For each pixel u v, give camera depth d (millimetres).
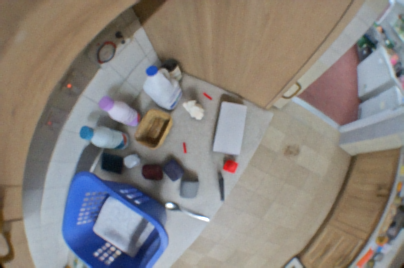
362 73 1422
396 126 525
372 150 942
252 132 621
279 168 1423
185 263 1229
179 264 1227
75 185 390
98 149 617
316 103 1543
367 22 230
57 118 330
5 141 50
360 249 396
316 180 1348
